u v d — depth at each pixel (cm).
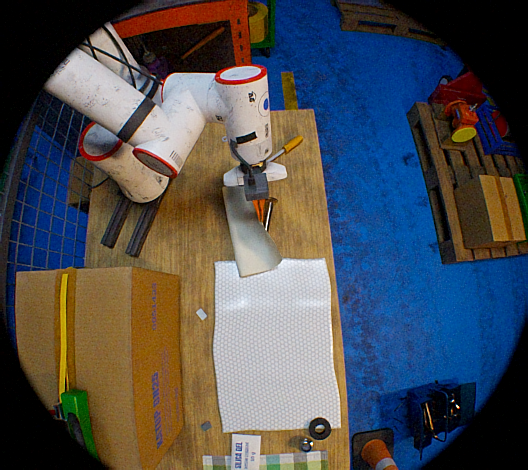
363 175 163.4
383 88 178.8
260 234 66.8
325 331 62.8
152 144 34.0
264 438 57.9
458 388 123.2
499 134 132.4
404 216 157.2
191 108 36.2
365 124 171.7
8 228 43.2
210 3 44.6
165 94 38.0
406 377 136.9
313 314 63.5
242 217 68.2
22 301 39.9
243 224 67.6
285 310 64.0
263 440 57.8
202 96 35.4
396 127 171.2
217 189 71.6
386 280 149.0
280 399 59.6
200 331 63.6
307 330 62.9
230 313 63.7
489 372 134.6
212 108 35.9
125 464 34.1
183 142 36.5
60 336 38.6
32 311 39.5
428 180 157.7
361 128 171.0
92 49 33.3
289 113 76.6
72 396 33.4
